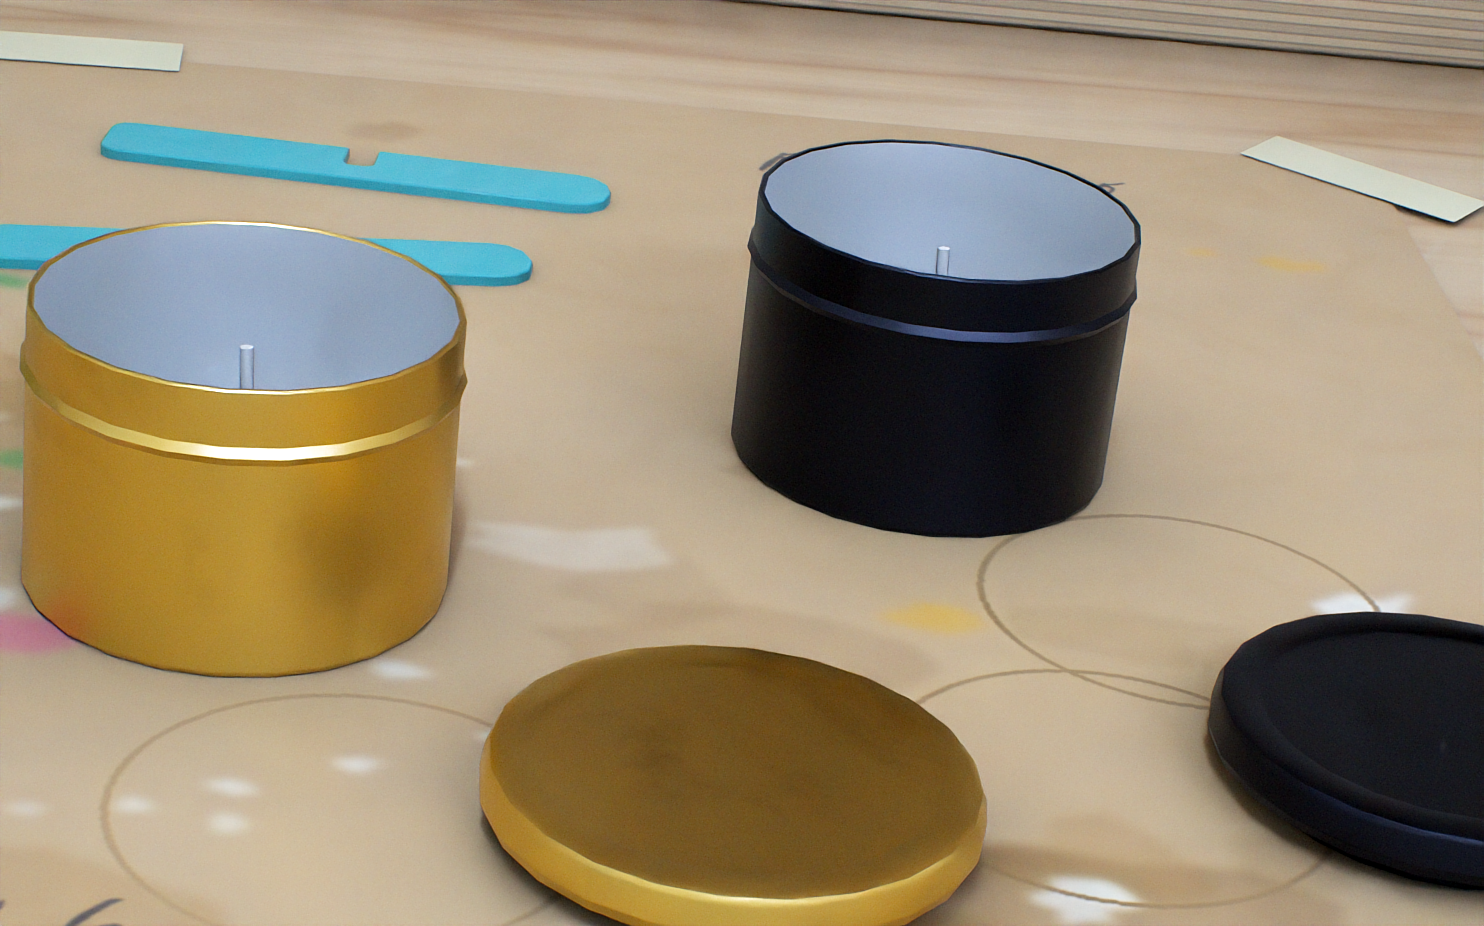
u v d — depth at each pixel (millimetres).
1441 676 558
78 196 715
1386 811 515
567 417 641
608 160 768
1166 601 598
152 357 584
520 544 592
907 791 507
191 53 807
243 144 746
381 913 484
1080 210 644
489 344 668
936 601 589
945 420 601
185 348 586
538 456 625
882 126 808
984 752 544
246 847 496
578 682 524
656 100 811
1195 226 770
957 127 816
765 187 622
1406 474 659
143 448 524
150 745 519
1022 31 890
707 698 526
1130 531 623
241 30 825
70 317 566
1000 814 527
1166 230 765
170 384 518
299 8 845
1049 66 866
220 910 480
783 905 476
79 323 569
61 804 501
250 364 554
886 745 518
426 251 702
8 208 705
